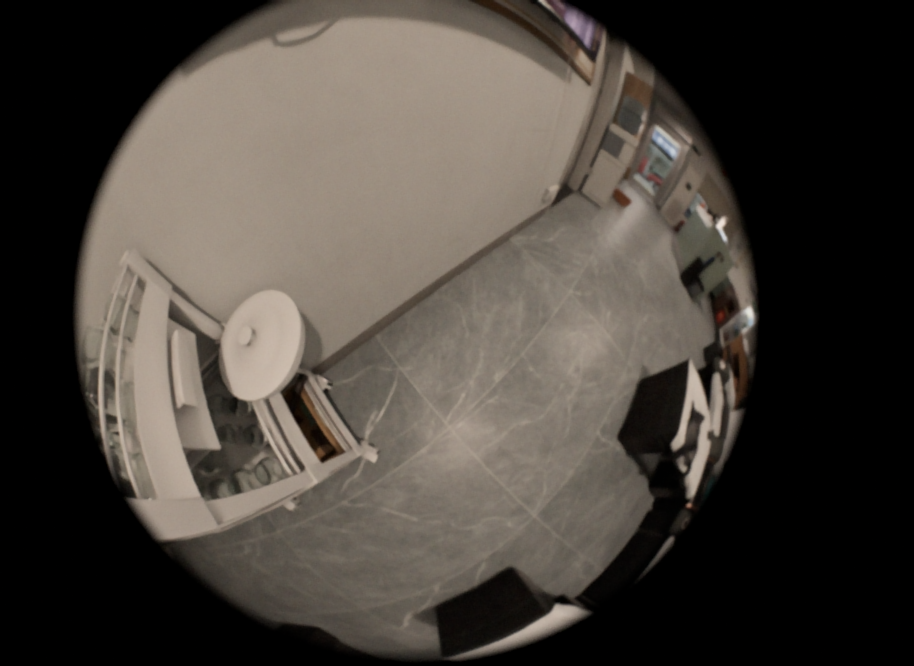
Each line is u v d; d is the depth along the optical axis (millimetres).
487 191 646
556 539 410
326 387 727
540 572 312
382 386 790
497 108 352
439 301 957
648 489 358
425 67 197
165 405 88
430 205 531
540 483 575
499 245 1122
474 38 145
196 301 246
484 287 991
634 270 1092
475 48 172
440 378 802
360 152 295
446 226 658
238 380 246
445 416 734
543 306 940
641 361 762
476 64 214
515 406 737
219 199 183
